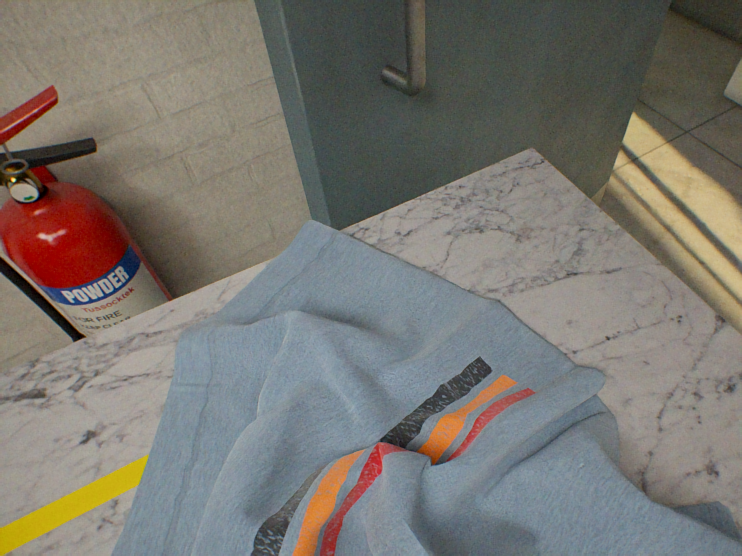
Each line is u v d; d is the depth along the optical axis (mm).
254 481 344
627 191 1850
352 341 407
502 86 807
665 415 418
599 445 354
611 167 1507
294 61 496
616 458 386
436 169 790
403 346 431
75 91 730
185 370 436
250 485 342
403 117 664
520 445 390
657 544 327
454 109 741
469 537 347
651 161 1936
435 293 477
